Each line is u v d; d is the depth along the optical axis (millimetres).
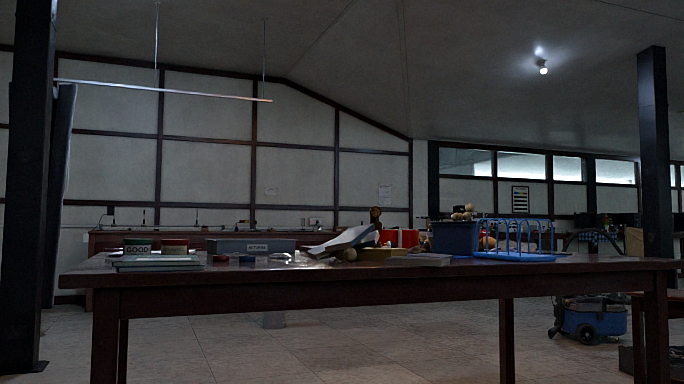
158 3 4645
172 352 3622
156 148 6304
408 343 3966
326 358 3490
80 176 5969
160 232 5572
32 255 3159
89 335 4163
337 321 4875
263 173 6784
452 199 7862
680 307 2228
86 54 6078
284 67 6511
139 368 3208
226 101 6665
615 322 3986
